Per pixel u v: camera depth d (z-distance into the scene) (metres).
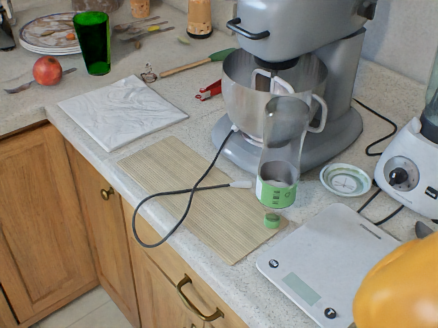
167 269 0.951
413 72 1.007
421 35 0.959
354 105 1.114
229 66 0.915
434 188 0.780
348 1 0.801
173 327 1.094
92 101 1.090
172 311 1.047
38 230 1.326
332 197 0.861
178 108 1.078
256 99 0.798
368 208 0.841
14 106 1.075
